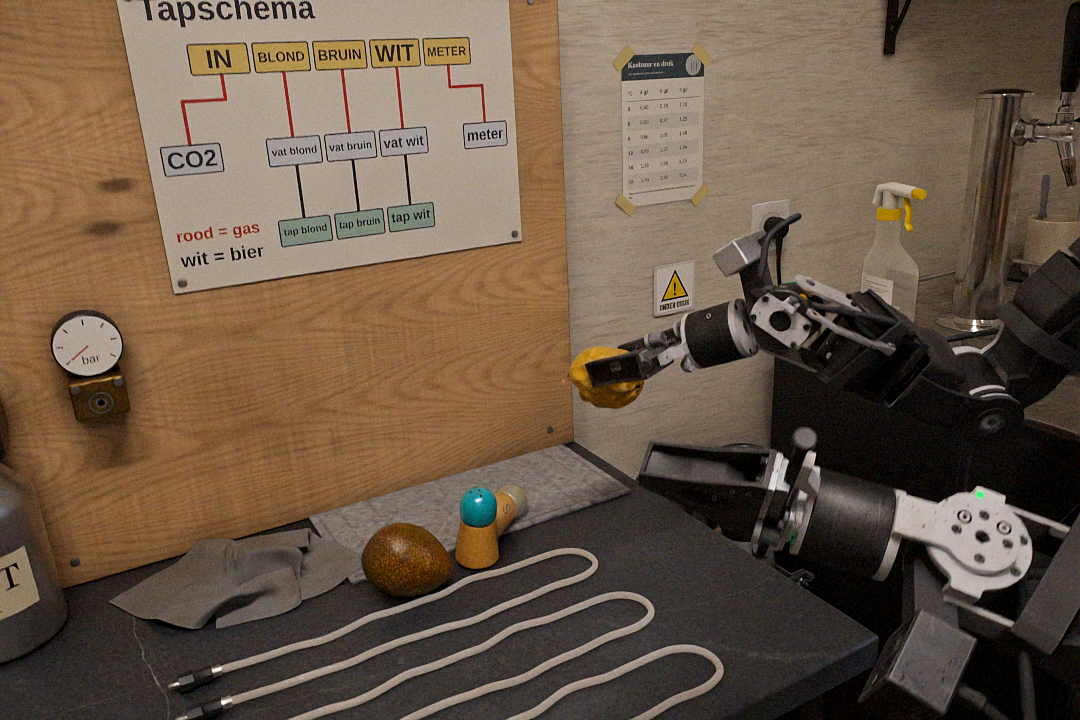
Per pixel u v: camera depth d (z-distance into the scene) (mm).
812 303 744
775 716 729
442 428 1098
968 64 1523
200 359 922
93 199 830
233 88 865
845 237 1481
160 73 828
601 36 1136
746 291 768
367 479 1063
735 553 921
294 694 741
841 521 492
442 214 1017
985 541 477
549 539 967
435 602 861
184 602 855
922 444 1179
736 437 1477
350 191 953
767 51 1285
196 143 861
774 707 725
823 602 831
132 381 893
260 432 978
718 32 1230
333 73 910
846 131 1414
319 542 976
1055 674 485
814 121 1372
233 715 720
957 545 471
